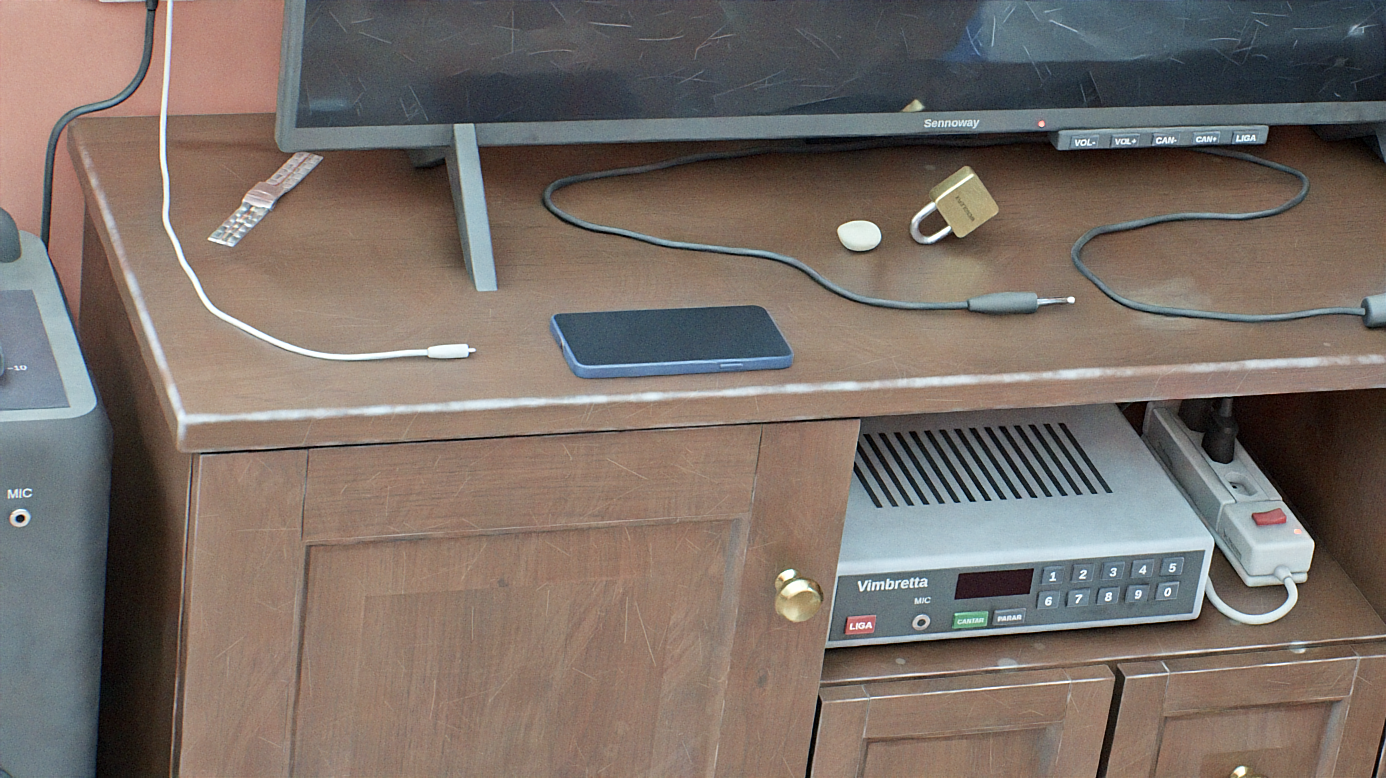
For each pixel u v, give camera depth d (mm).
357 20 2732
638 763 2844
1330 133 3177
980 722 2939
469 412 2635
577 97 2824
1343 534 3141
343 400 2610
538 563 2733
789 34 2862
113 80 2911
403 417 2618
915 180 3015
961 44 2919
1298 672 3028
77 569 2668
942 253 2921
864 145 3043
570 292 2782
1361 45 3049
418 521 2675
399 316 2715
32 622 2673
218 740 2702
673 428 2714
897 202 2979
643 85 2839
